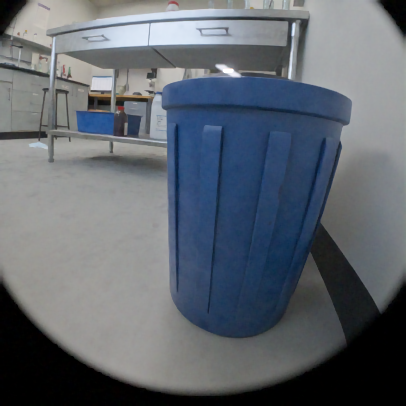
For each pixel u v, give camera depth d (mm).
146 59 1308
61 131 1241
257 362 242
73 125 3182
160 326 292
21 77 2225
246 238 240
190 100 231
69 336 243
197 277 272
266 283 257
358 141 364
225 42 942
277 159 213
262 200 224
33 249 424
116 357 229
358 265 300
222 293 263
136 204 774
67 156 1576
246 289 254
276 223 237
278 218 235
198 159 245
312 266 476
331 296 367
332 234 423
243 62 1209
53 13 2951
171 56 1218
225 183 233
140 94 3647
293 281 279
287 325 307
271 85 196
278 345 269
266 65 1215
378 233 265
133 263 438
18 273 338
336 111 215
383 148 282
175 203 285
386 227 249
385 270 229
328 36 574
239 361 244
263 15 868
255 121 212
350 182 378
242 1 3252
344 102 222
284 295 277
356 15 379
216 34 947
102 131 1311
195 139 244
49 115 1257
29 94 2377
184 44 990
